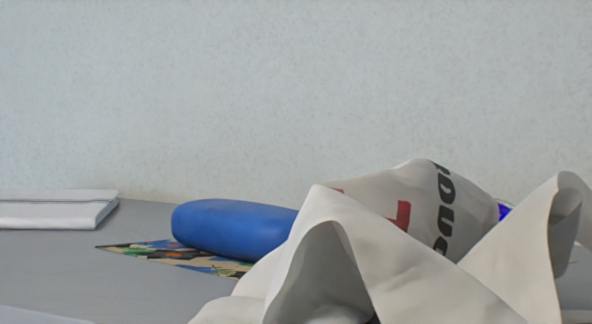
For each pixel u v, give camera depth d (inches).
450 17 45.30
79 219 43.74
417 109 46.31
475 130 44.93
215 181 52.23
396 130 46.89
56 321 29.05
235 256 36.91
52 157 57.97
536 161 43.59
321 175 49.02
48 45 57.75
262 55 50.44
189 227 38.48
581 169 42.62
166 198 53.91
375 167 47.52
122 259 37.50
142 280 33.91
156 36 53.77
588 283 34.69
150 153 54.33
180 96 53.14
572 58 42.61
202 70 52.35
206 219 37.76
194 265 36.41
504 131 44.25
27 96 58.76
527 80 43.63
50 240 41.25
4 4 59.38
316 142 49.09
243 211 37.01
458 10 45.09
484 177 44.81
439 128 45.80
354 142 48.03
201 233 37.91
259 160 50.80
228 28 51.41
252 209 37.09
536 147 43.56
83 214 44.48
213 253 38.18
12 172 59.65
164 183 53.93
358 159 47.96
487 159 44.71
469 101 45.01
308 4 48.98
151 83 54.08
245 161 51.24
